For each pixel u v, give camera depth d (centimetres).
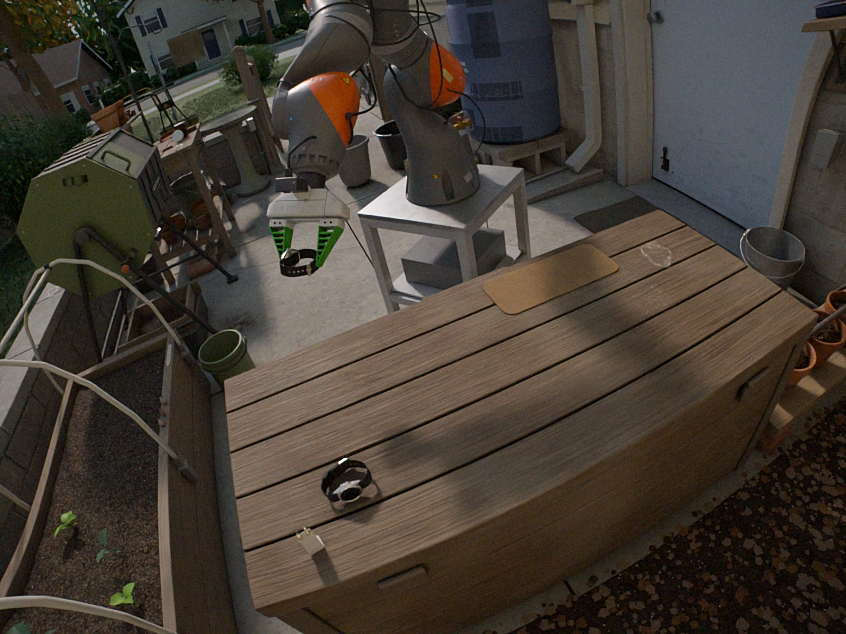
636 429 68.5
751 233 153.0
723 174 188.2
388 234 243.9
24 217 130.7
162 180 185.7
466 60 223.0
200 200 266.2
